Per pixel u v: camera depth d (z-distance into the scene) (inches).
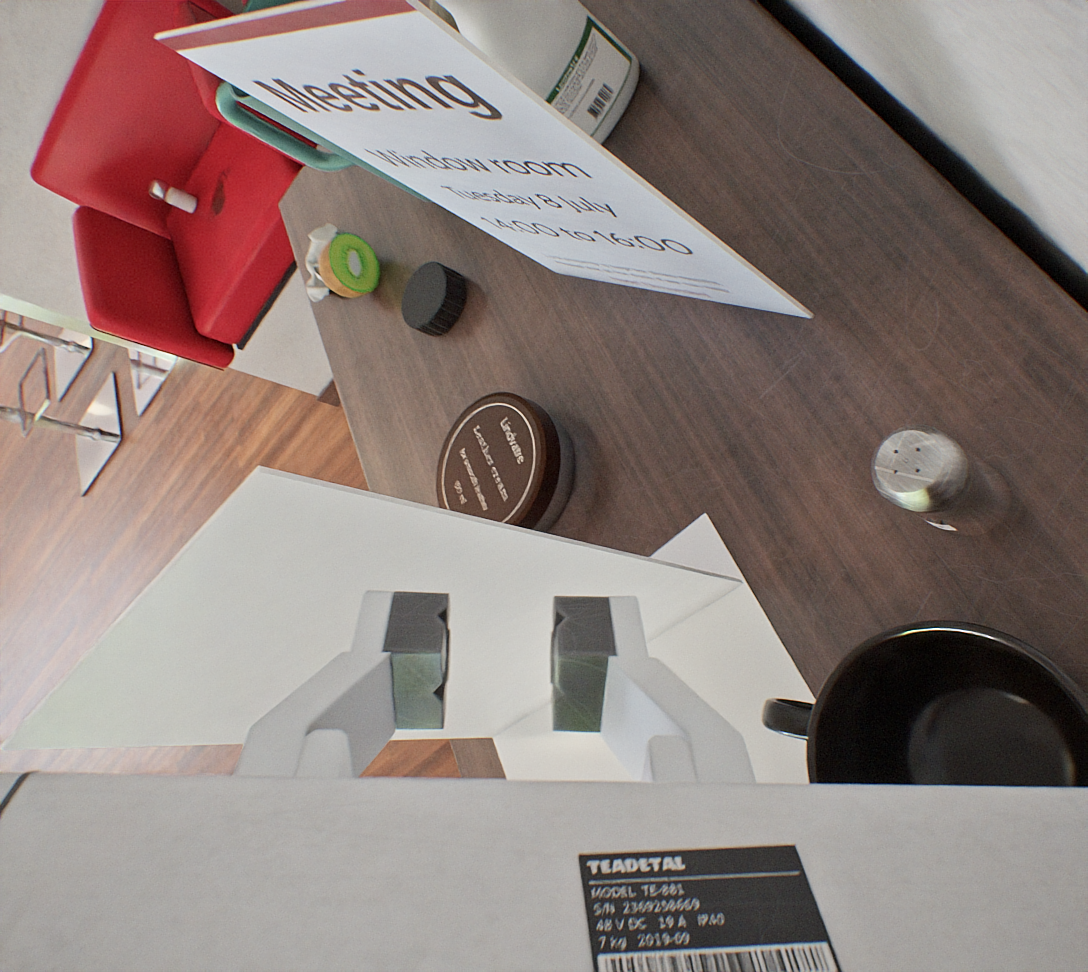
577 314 23.35
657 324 21.37
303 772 4.35
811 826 3.83
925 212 17.21
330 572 12.44
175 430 124.30
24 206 66.35
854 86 23.11
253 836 3.68
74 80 58.27
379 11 10.86
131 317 55.65
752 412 19.03
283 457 101.82
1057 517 14.58
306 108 16.73
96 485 141.43
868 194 18.14
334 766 4.39
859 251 18.03
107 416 142.69
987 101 11.50
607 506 21.33
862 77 20.30
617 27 24.49
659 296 21.50
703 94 21.80
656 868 3.61
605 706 5.43
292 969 3.22
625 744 5.32
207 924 3.35
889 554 16.38
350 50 12.64
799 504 17.84
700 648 18.73
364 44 12.19
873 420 17.11
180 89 60.18
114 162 62.29
